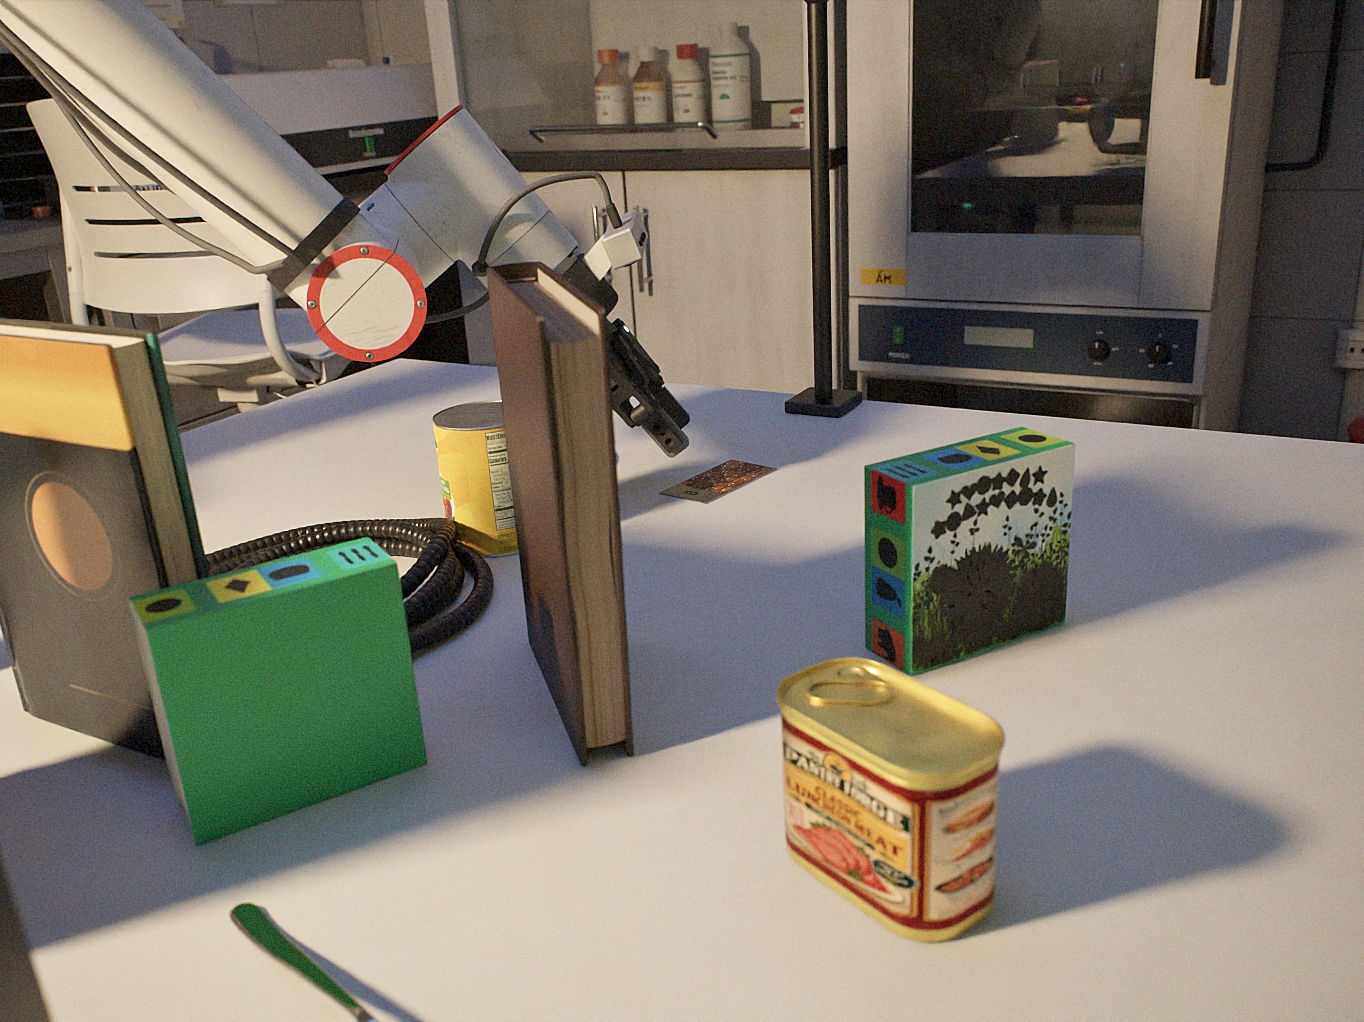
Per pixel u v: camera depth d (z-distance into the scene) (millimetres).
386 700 639
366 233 847
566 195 2529
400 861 585
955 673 722
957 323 2192
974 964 498
